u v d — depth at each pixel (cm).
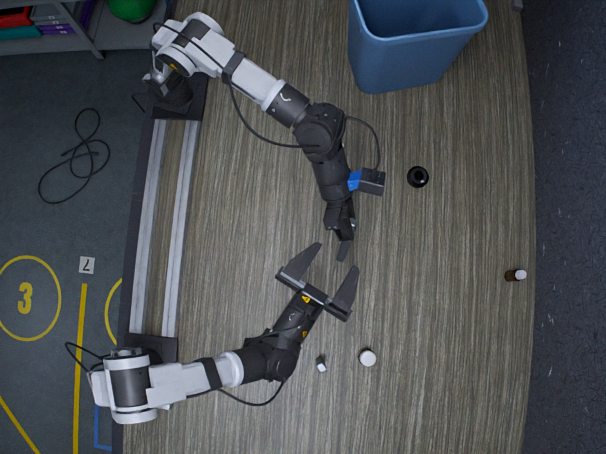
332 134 71.6
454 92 114.3
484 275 107.1
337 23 117.5
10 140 200.8
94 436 179.7
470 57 115.9
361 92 114.3
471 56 116.0
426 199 110.0
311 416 102.4
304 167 111.4
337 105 113.8
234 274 107.5
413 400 102.7
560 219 96.4
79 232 193.6
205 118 113.5
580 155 88.5
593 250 81.9
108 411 181.6
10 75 206.4
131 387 60.2
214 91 114.6
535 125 110.9
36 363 184.6
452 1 97.8
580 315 84.3
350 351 104.7
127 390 60.0
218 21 117.9
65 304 188.7
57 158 199.0
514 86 114.7
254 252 108.3
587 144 85.6
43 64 206.9
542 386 96.1
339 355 104.5
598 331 77.0
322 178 77.2
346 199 83.7
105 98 203.3
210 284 107.2
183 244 106.3
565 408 84.4
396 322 105.6
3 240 193.2
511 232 108.6
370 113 113.4
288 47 116.4
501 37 117.0
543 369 96.9
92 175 197.5
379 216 109.4
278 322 80.2
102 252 192.2
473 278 107.0
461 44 92.5
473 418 101.8
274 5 118.5
